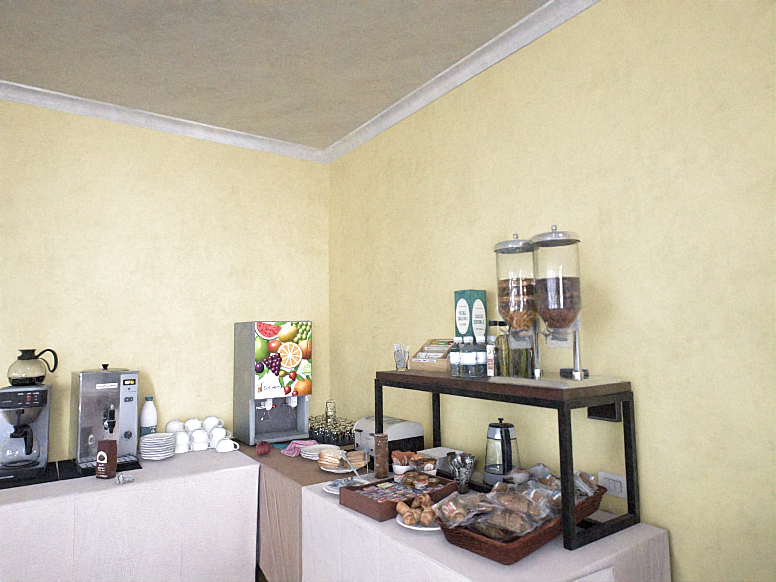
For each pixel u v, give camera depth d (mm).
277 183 3470
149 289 2958
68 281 2733
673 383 1643
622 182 1815
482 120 2412
